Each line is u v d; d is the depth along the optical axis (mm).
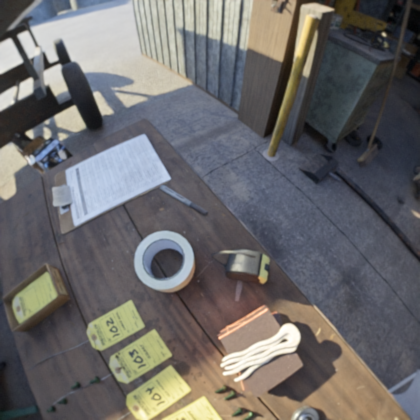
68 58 2217
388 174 1726
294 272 1229
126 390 279
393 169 1773
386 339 970
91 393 267
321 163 1723
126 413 256
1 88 1964
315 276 1214
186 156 1700
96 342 319
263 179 1600
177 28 1902
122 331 336
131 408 261
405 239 1296
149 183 511
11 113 1229
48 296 326
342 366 304
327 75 1334
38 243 415
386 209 1500
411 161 1881
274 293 387
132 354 315
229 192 1525
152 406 267
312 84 1227
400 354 904
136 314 355
